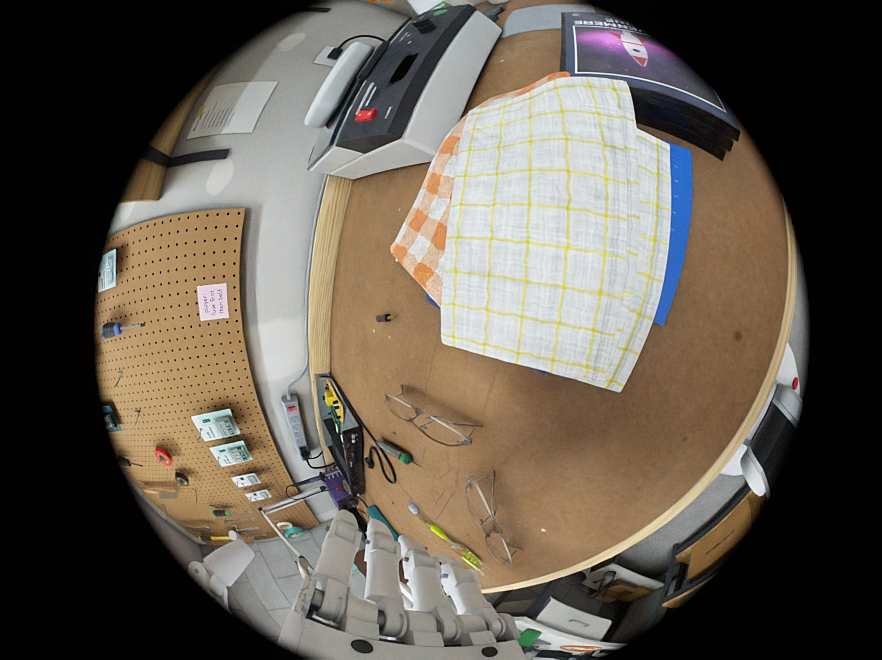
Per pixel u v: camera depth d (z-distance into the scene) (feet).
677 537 1.139
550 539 0.483
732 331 0.178
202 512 0.763
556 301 0.416
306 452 1.893
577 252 0.362
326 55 0.428
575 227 0.346
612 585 1.334
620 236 0.318
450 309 0.522
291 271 1.324
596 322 0.389
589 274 0.367
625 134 0.217
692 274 0.243
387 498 1.387
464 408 0.710
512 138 0.351
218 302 0.915
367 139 0.491
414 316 0.846
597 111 0.211
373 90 0.401
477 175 0.421
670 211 0.242
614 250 0.332
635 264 0.320
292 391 1.703
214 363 0.997
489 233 0.432
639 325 0.336
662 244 0.274
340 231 1.396
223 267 0.867
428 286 0.586
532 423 0.540
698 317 0.244
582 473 0.436
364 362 1.233
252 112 0.447
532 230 0.384
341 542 0.175
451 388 0.743
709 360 0.226
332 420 1.936
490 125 0.376
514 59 0.341
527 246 0.400
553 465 0.496
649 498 0.289
